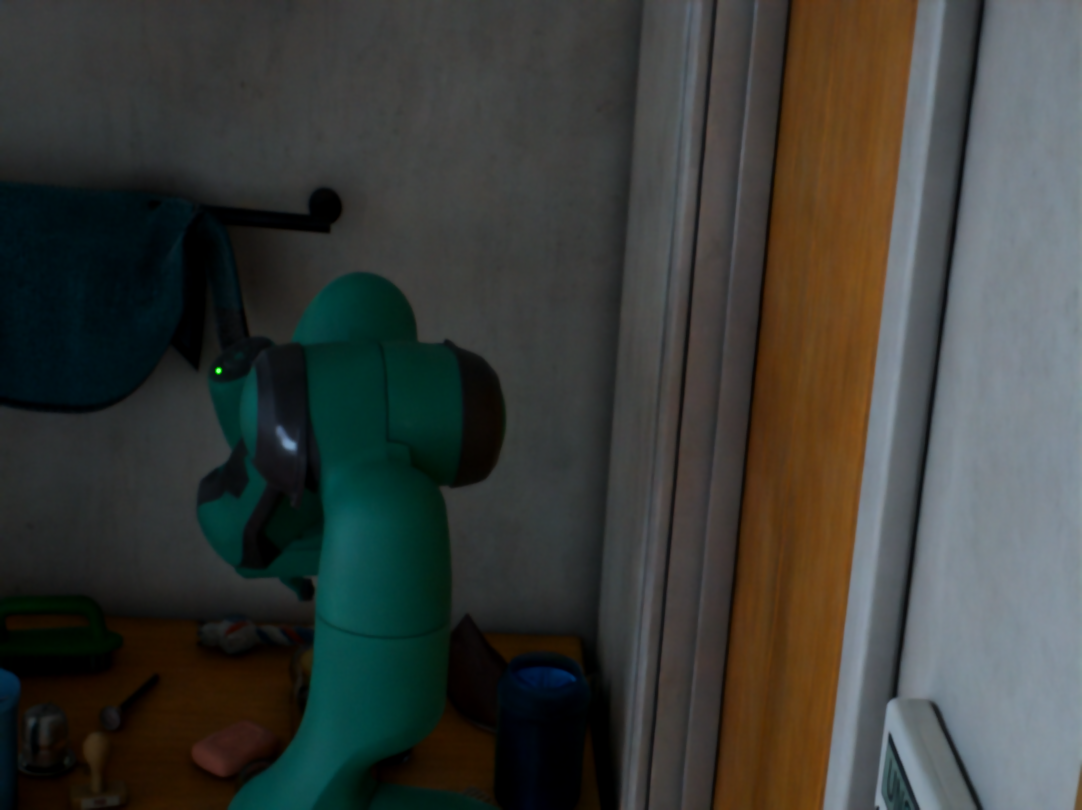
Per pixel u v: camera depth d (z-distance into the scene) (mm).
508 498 2624
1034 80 813
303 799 1556
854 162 1481
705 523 1935
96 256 2286
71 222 2276
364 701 1531
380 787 1612
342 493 1518
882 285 1372
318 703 1549
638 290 2351
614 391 2601
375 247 2476
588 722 2489
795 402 1671
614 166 2506
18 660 2375
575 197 2509
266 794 1576
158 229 2312
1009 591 817
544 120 2468
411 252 2487
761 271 1849
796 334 1679
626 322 2480
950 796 847
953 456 913
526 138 2471
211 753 2236
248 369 1937
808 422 1617
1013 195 836
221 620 2595
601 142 2493
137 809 2159
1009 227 840
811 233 1632
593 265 2543
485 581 2656
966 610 881
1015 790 798
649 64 2336
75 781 2191
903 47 1333
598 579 2691
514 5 2414
